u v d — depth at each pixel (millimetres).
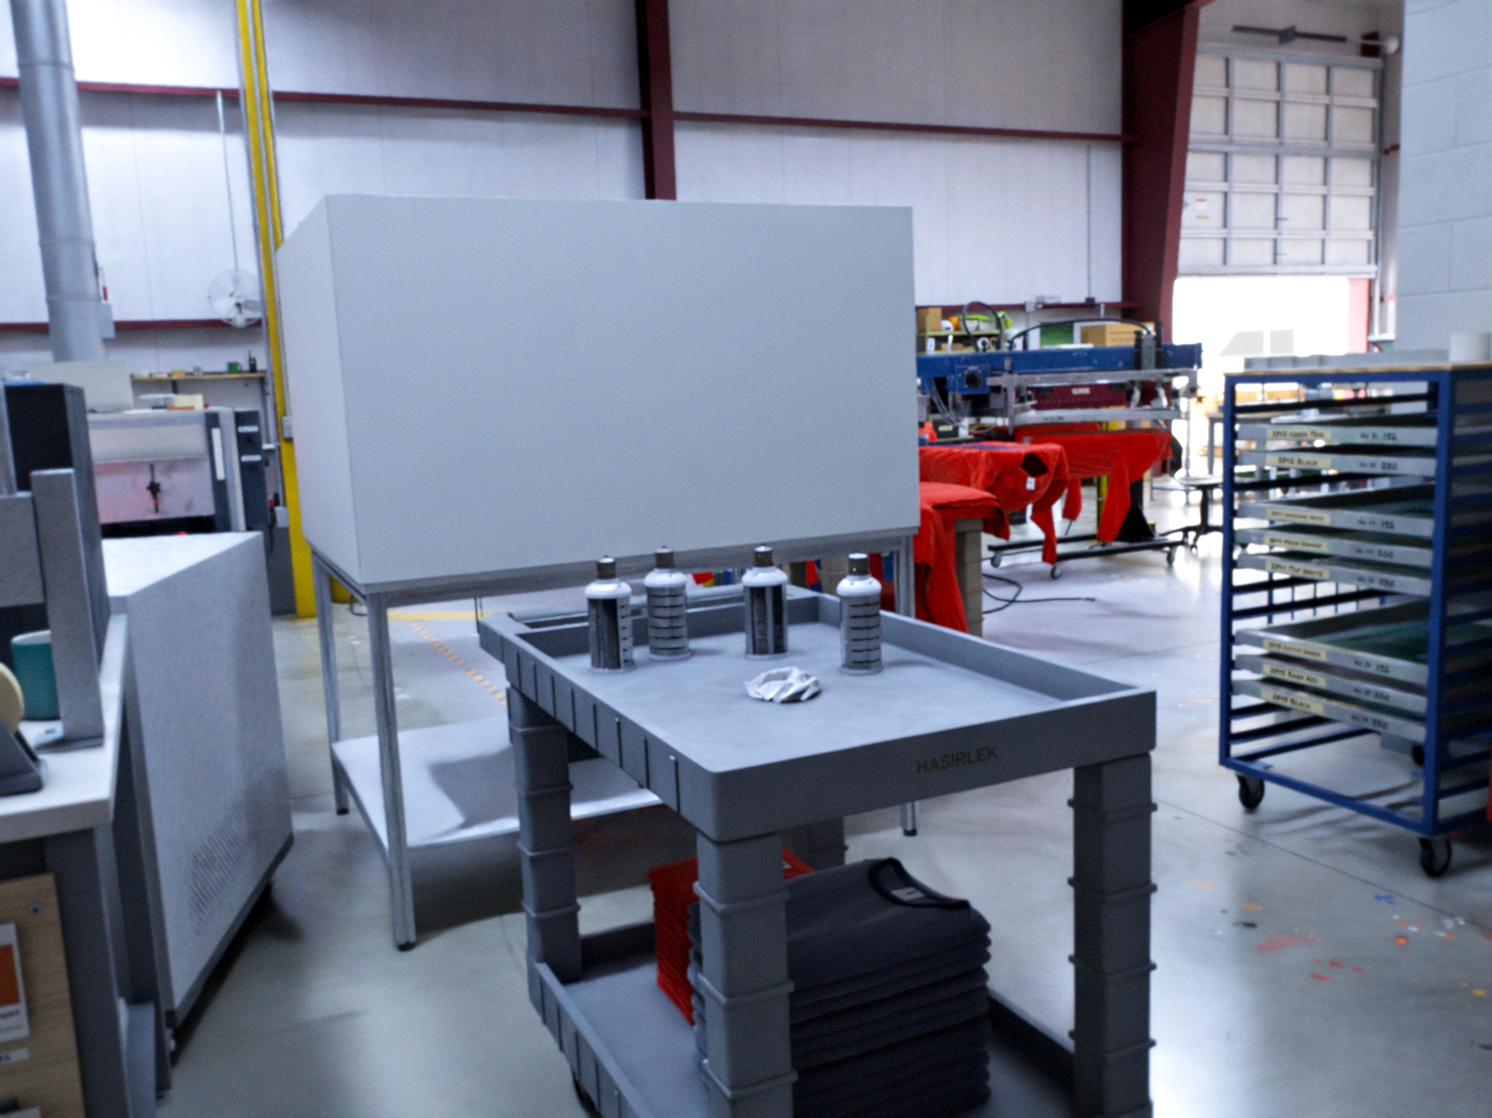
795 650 2172
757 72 11467
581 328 2853
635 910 3035
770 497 3109
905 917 1760
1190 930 2800
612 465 2923
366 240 2633
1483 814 3010
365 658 6059
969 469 5497
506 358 2788
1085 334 12961
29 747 1251
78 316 5020
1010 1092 1815
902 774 1448
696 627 2290
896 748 1440
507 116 10555
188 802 2502
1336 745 4067
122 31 9288
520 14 10503
